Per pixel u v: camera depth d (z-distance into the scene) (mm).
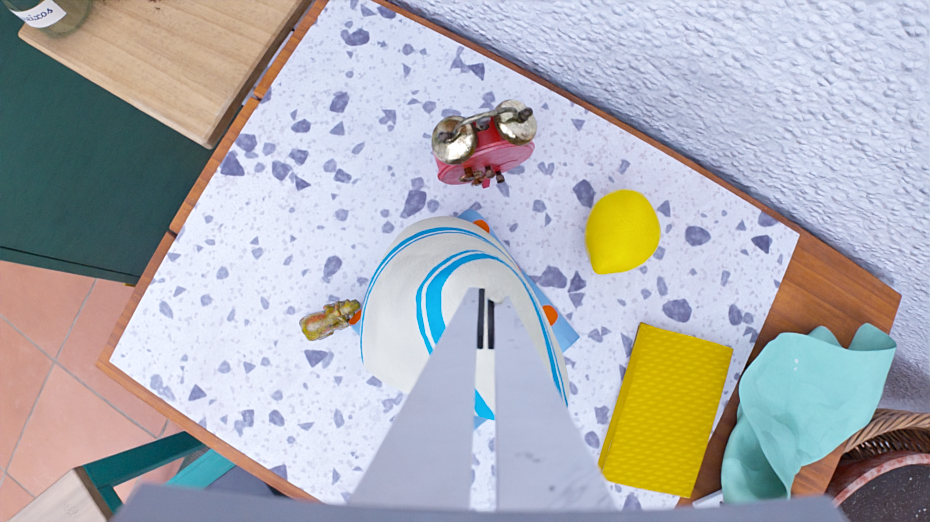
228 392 414
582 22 384
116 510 431
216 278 427
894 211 368
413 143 446
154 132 855
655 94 420
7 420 1126
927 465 524
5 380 1141
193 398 413
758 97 351
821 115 330
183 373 415
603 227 388
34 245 705
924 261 398
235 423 411
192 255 429
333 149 444
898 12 223
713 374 412
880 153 323
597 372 422
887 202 364
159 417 1142
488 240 352
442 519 55
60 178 698
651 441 403
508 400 119
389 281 299
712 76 360
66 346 1158
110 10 488
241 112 450
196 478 978
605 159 447
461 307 166
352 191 439
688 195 444
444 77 455
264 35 485
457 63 457
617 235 383
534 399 119
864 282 440
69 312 1170
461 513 56
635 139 450
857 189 373
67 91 635
